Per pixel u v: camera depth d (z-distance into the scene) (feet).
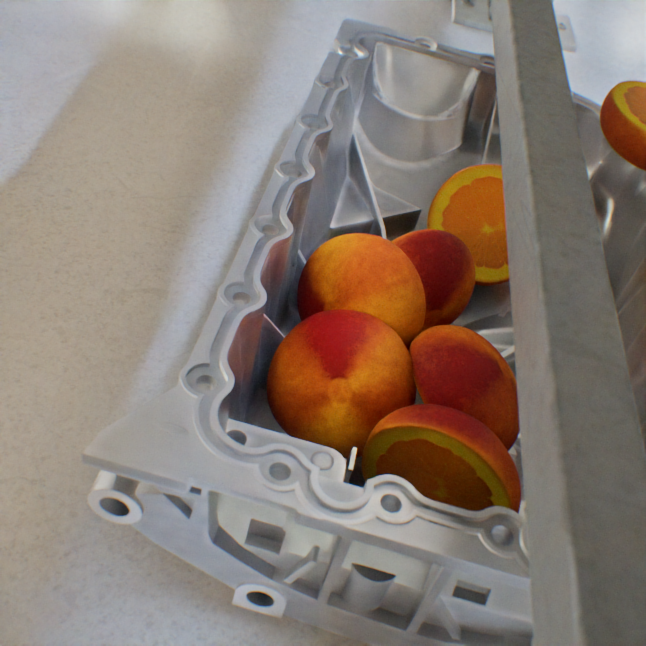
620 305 1.592
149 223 1.853
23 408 1.435
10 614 1.181
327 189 1.711
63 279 1.676
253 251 1.327
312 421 1.354
